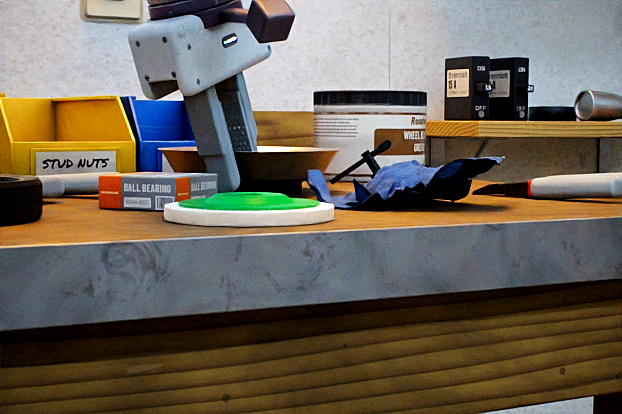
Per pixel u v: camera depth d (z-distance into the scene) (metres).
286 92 1.242
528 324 0.686
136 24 1.152
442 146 1.345
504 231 0.624
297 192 0.864
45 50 1.108
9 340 0.531
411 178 0.699
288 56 1.239
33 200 0.602
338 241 0.572
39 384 0.540
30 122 1.061
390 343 0.637
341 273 0.575
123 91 1.150
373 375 0.633
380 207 0.721
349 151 1.011
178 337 0.573
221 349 0.586
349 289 0.578
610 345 0.720
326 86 1.266
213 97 0.765
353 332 0.625
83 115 1.014
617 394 0.810
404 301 0.640
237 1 0.756
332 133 1.020
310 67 1.254
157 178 0.675
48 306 0.501
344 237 0.574
